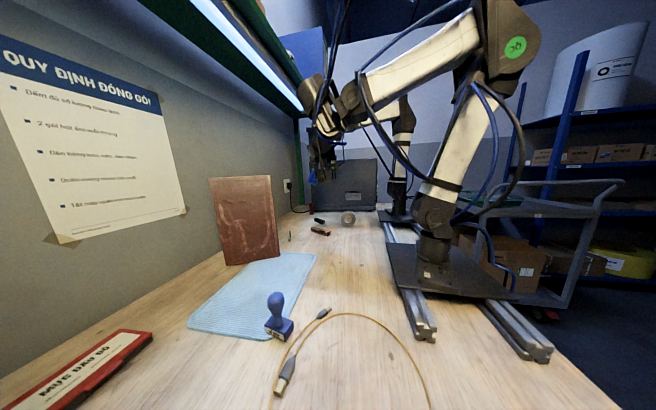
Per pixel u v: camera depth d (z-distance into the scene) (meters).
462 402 0.179
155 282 0.404
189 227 0.484
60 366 0.234
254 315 0.299
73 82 0.287
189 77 0.482
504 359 0.216
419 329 0.240
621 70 1.131
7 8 0.233
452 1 0.233
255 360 0.230
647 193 1.559
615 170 1.569
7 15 0.233
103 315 0.322
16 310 0.240
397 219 0.707
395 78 0.296
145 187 0.384
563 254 1.498
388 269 0.422
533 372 0.202
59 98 0.274
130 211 0.359
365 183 0.967
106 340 0.252
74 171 0.288
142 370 0.224
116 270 0.339
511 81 0.253
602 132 1.528
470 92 0.275
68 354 0.250
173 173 0.441
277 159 0.999
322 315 0.286
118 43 0.340
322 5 2.171
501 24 0.235
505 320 0.239
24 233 0.246
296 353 0.228
